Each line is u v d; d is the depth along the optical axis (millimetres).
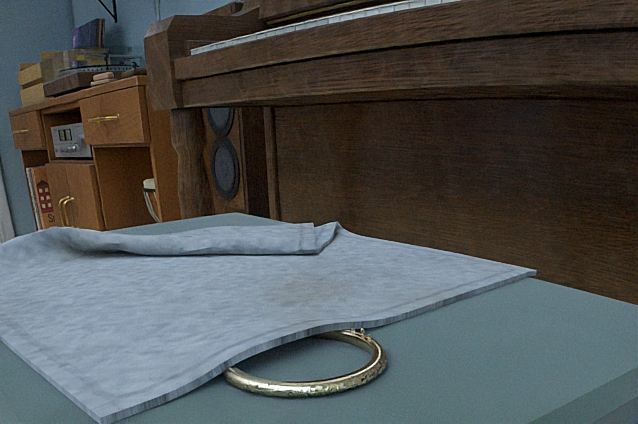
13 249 422
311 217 1196
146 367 238
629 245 718
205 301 321
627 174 687
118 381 226
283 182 1228
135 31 2189
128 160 1842
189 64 900
